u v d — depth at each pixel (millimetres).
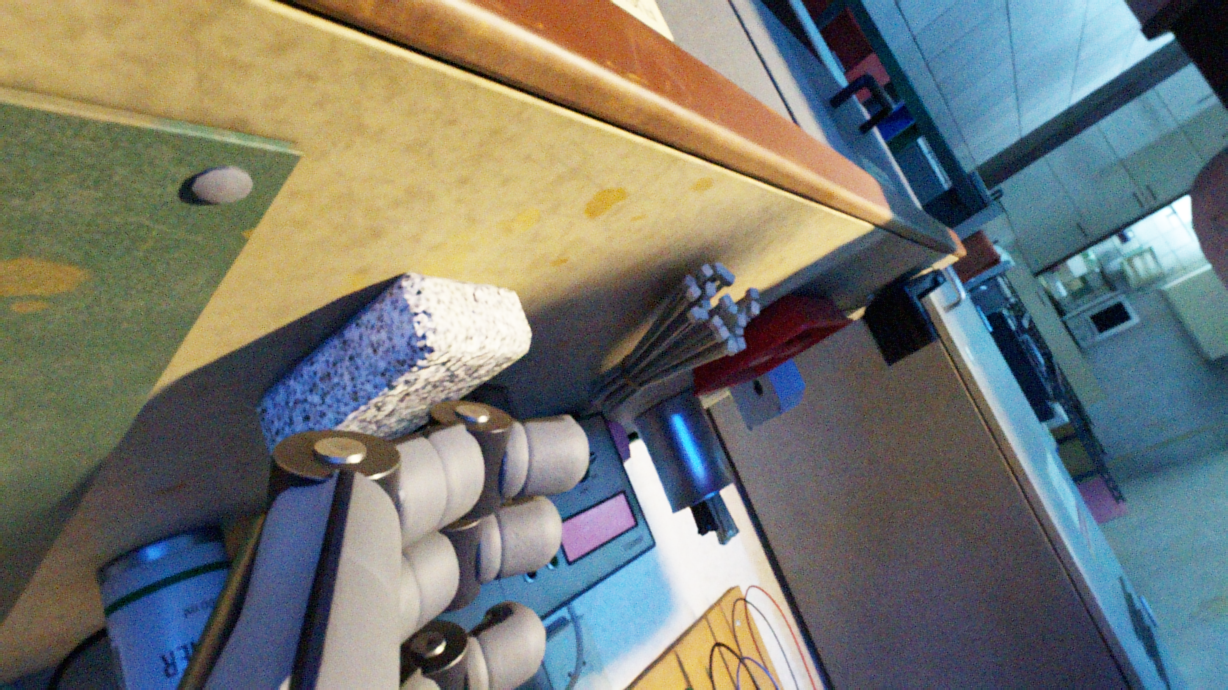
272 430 180
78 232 98
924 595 994
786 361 602
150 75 84
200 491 240
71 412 143
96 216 97
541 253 193
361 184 124
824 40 1728
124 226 101
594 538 424
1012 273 5312
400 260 157
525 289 213
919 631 1001
